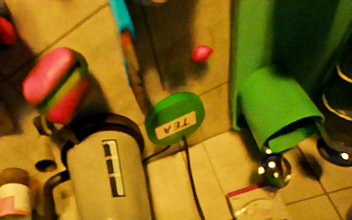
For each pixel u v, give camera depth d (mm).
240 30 297
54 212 430
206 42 313
